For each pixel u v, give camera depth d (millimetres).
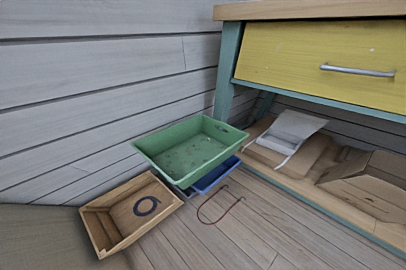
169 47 365
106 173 573
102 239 508
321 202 604
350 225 571
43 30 219
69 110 323
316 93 307
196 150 633
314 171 732
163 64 389
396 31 191
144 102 440
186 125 593
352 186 527
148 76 386
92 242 468
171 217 688
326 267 543
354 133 812
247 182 839
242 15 277
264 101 984
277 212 704
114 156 530
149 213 691
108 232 567
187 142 677
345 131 836
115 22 265
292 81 322
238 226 656
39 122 302
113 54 299
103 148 468
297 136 740
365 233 546
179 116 611
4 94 241
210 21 386
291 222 668
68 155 404
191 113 654
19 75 237
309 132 679
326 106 808
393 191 429
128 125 465
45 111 295
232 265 549
